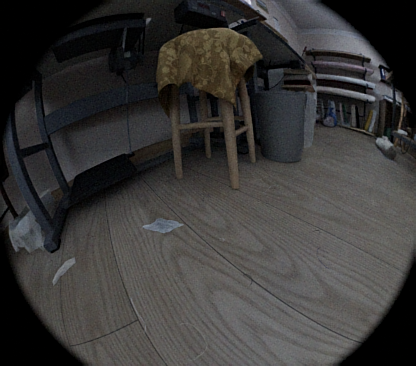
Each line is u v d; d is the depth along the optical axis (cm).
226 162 63.1
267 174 49.8
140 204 42.6
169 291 19.6
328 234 23.9
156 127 87.1
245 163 60.1
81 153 59.8
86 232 32.3
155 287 20.1
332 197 33.6
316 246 22.4
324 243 22.4
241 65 25.6
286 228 28.1
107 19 16.4
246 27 42.7
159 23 32.8
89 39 18.9
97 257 25.0
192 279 21.4
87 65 40.5
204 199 41.3
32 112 27.3
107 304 16.0
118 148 75.2
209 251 26.3
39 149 27.9
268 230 28.7
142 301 17.6
